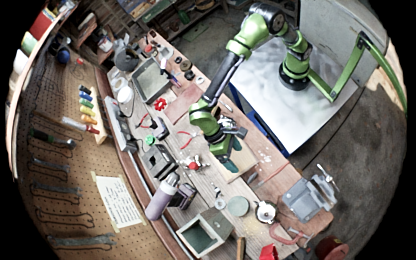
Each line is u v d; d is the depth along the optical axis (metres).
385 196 0.766
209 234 0.616
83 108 0.635
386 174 0.876
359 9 0.703
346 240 0.866
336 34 1.145
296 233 0.502
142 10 1.600
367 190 0.973
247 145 0.699
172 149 0.831
